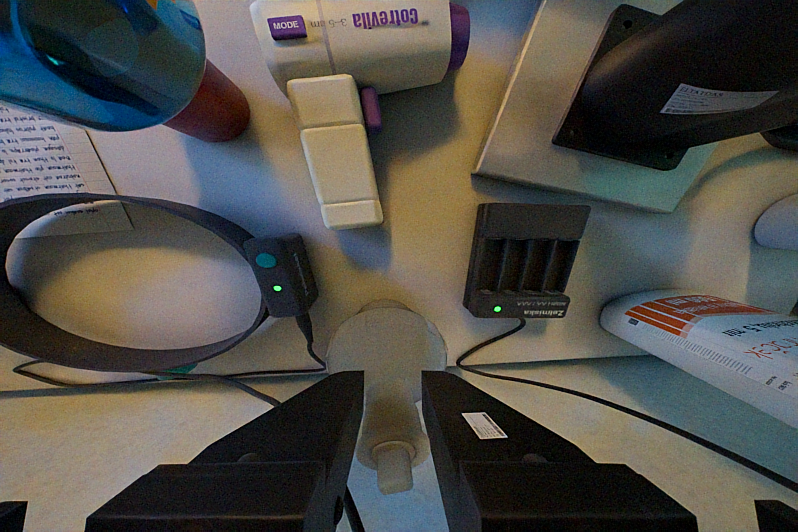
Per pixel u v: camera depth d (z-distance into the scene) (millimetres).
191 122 127
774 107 109
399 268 199
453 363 236
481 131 168
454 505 56
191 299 198
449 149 170
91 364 182
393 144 167
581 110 151
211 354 181
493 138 158
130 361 191
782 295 229
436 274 203
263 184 172
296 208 178
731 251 210
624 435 189
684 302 188
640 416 138
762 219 198
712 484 155
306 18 112
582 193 174
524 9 146
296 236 172
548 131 158
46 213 166
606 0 137
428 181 177
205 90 117
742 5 84
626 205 184
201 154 163
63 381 218
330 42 116
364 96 134
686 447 179
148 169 164
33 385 218
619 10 135
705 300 188
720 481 156
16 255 179
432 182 177
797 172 190
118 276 188
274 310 160
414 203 182
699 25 95
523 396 232
